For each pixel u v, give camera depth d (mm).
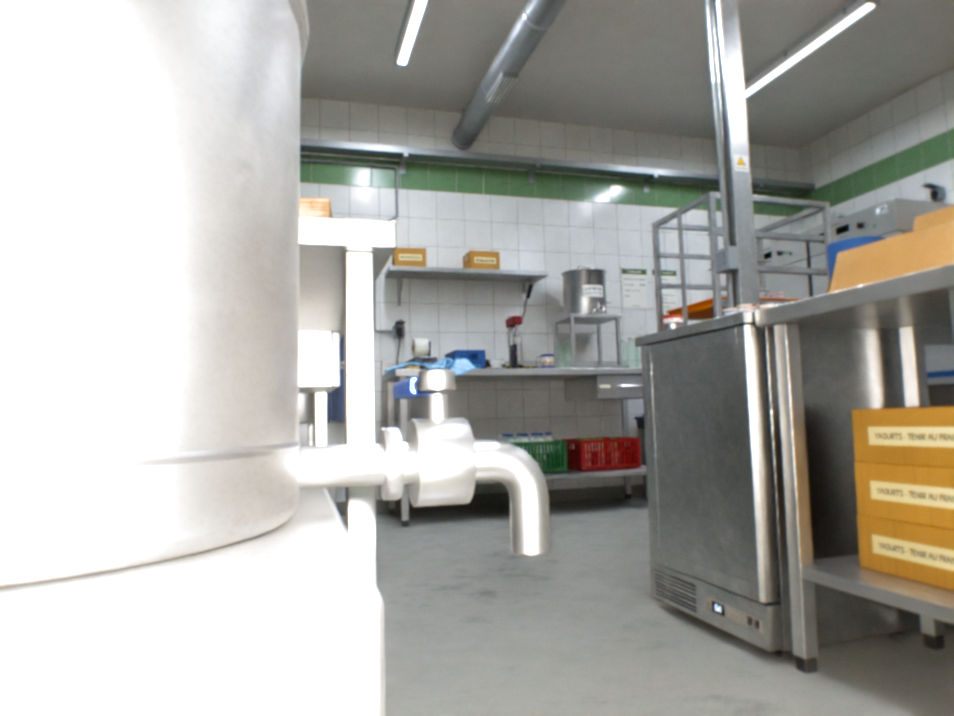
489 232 4733
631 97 4588
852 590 1377
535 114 4821
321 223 923
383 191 4553
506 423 4632
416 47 3898
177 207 327
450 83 4337
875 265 1419
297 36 462
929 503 1316
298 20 458
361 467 461
